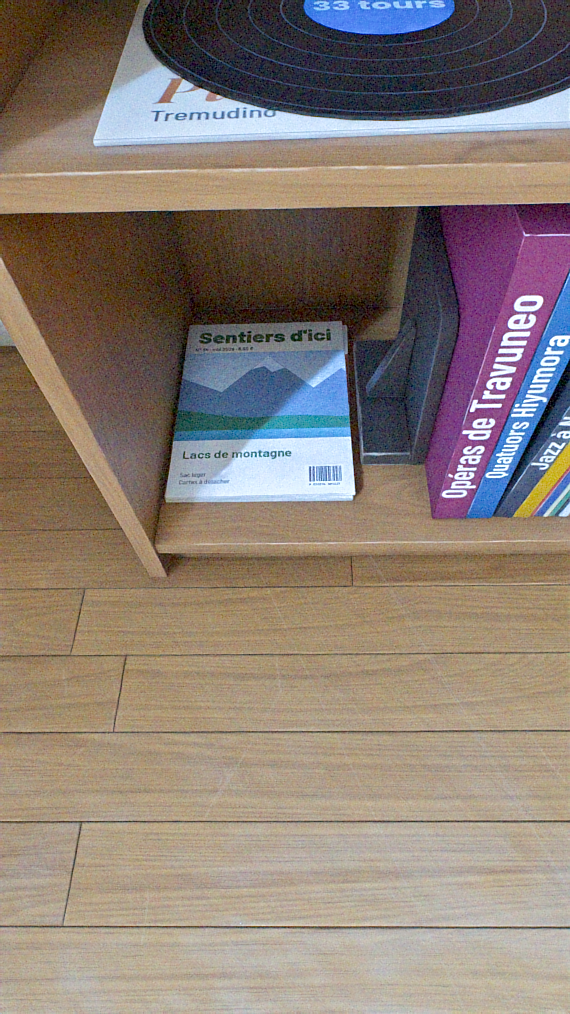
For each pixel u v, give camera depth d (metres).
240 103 0.297
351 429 0.658
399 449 0.614
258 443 0.634
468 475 0.526
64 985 0.448
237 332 0.734
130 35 0.349
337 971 0.449
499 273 0.370
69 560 0.653
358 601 0.618
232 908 0.473
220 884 0.482
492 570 0.635
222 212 0.664
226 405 0.666
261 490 0.600
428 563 0.641
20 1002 0.443
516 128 0.281
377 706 0.558
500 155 0.270
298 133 0.280
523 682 0.568
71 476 0.717
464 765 0.528
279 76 0.309
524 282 0.352
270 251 0.706
